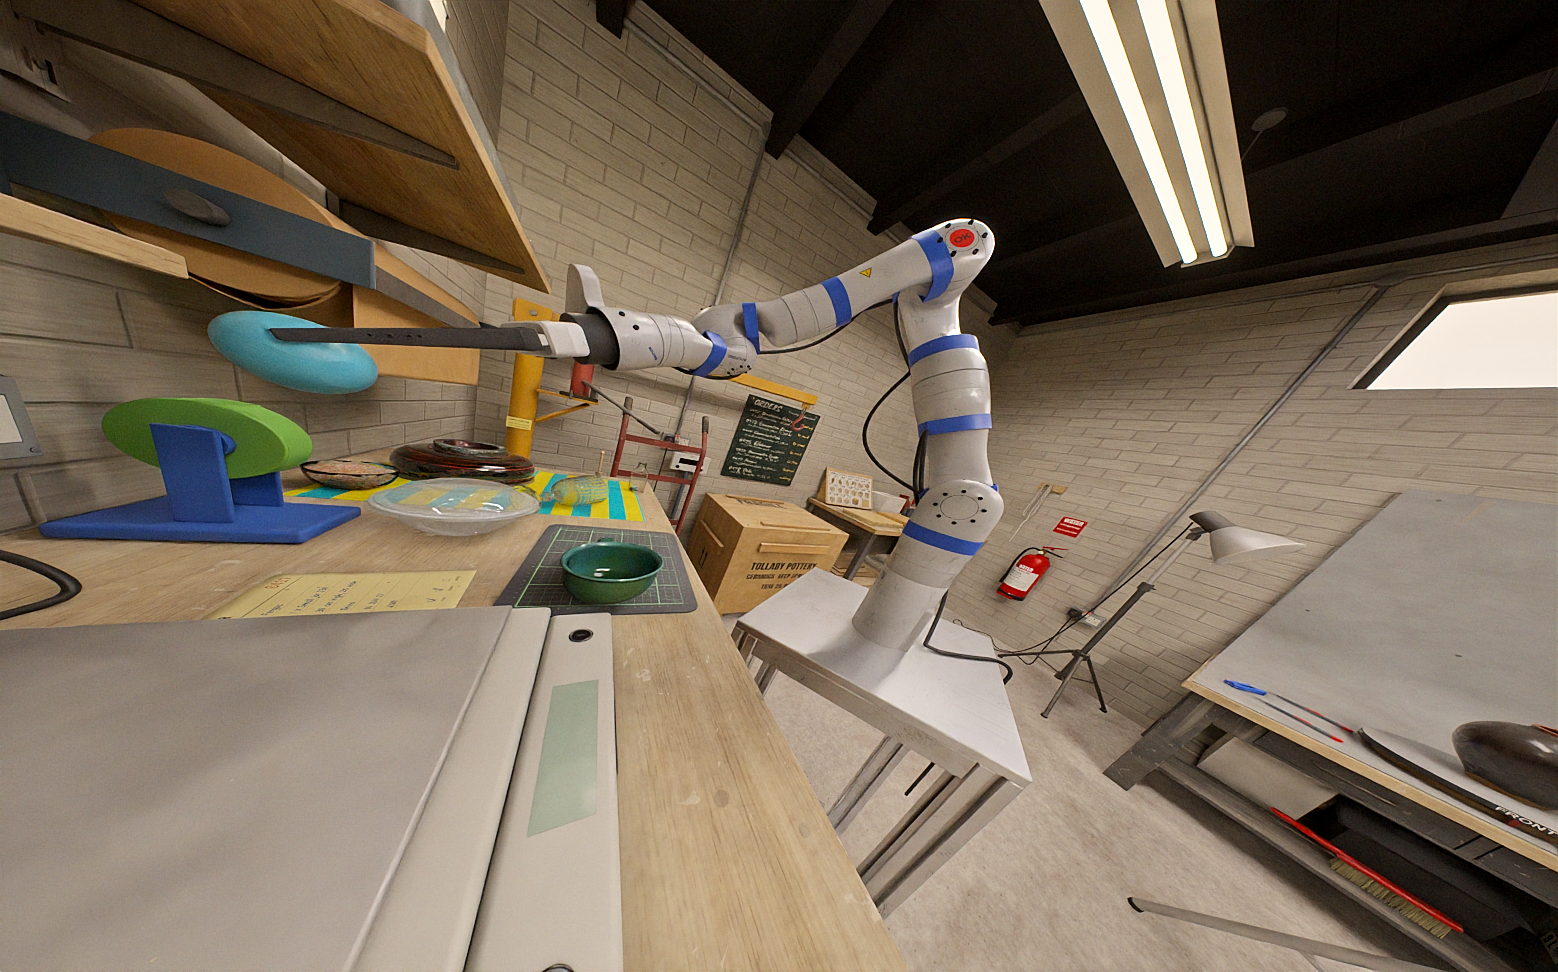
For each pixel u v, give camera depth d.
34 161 0.251
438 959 0.113
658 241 1.295
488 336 0.234
